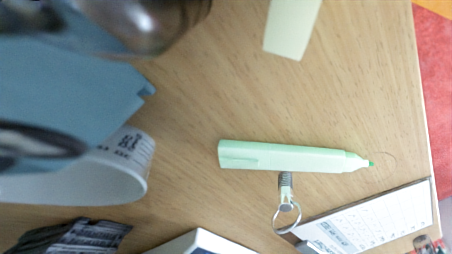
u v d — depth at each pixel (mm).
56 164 70
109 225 157
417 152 267
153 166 141
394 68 176
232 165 161
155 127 125
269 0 107
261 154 167
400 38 159
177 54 105
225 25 106
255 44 121
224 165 158
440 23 933
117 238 158
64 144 56
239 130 157
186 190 169
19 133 52
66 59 81
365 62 163
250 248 273
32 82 72
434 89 1204
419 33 935
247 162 163
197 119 135
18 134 52
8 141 52
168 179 154
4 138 51
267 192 217
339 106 182
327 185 247
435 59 1066
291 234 283
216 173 173
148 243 191
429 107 1288
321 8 123
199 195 180
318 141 199
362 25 141
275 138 177
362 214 313
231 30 109
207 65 115
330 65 153
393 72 179
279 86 148
